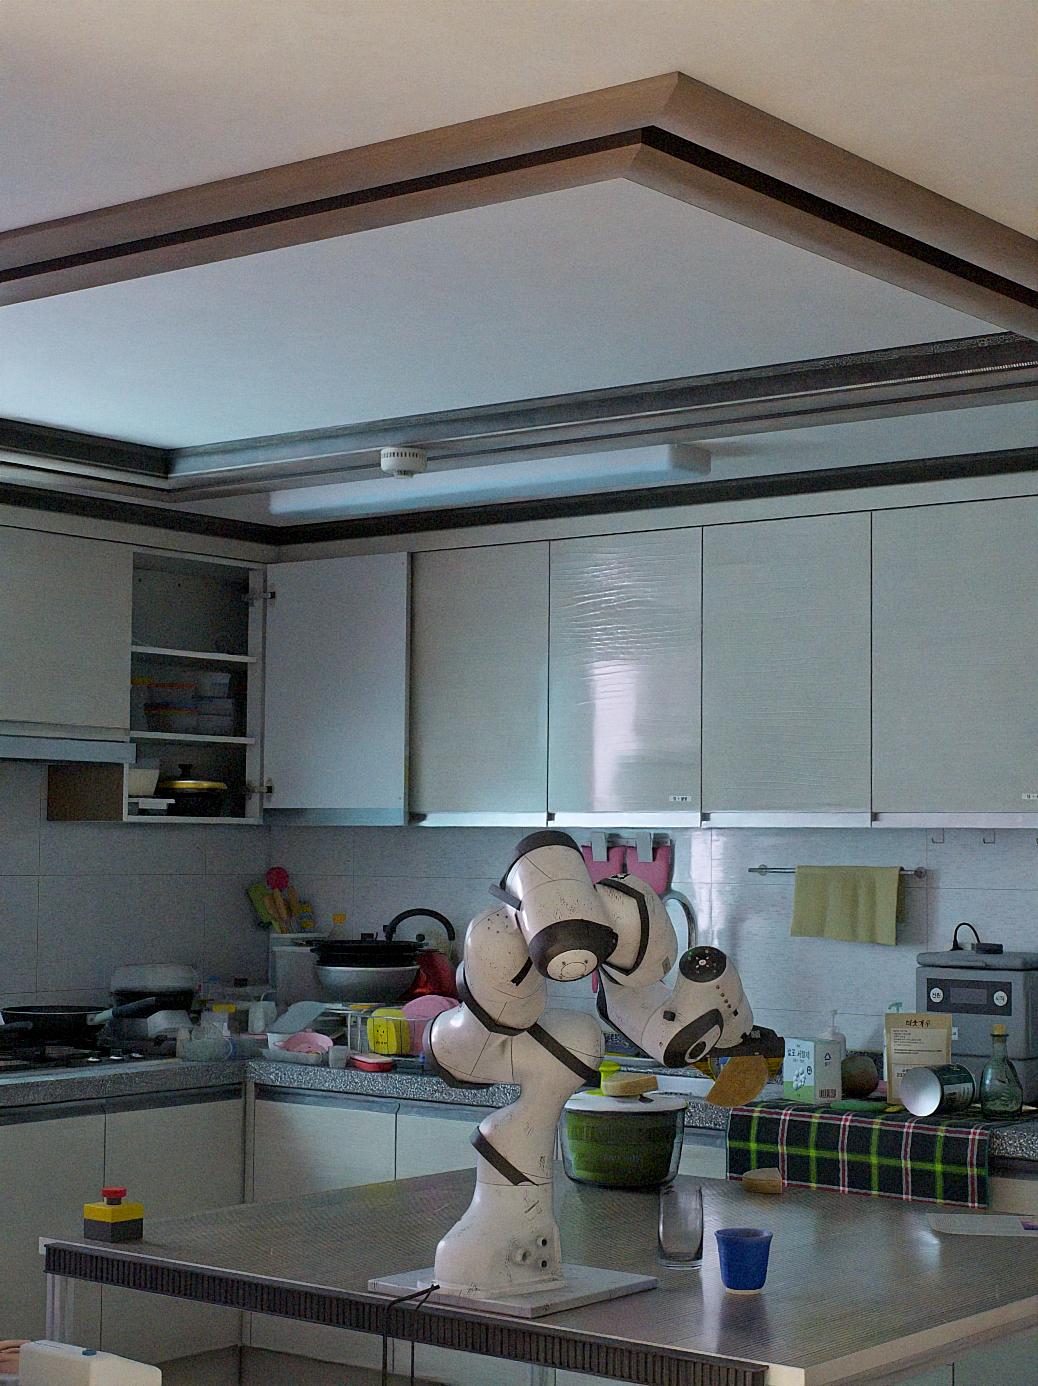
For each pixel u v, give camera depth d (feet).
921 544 16.725
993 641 16.329
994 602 16.341
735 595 17.684
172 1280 11.544
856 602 17.028
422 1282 10.730
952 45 8.057
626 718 18.247
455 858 20.556
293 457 16.815
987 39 7.994
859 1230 12.789
